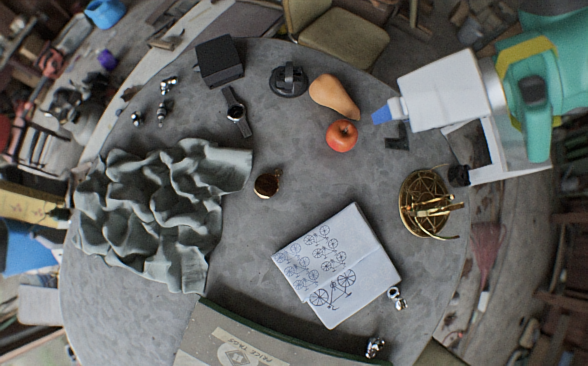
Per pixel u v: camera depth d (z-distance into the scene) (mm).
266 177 357
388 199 369
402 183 375
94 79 1070
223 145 375
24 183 615
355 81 411
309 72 410
